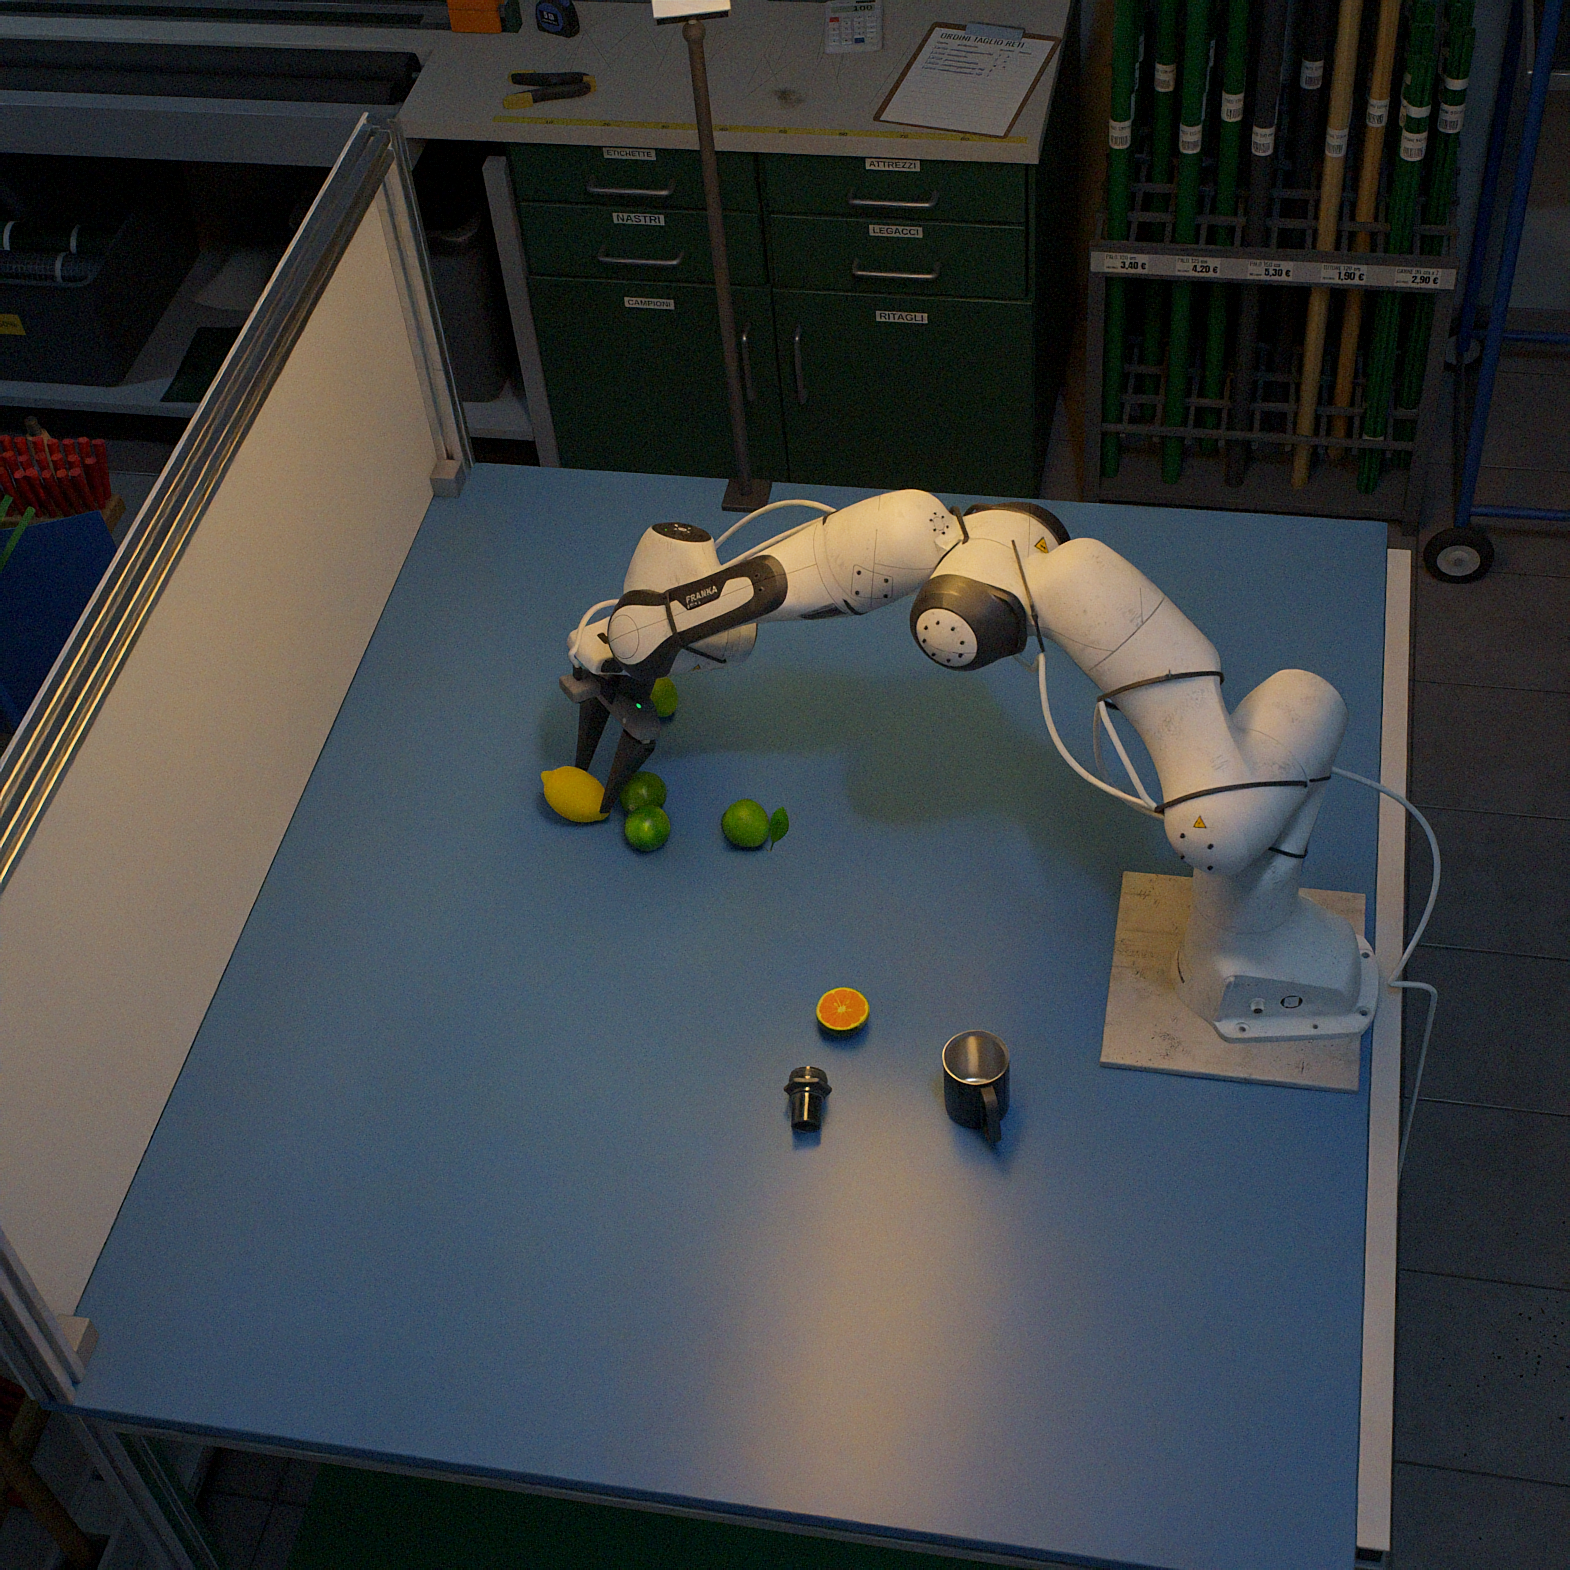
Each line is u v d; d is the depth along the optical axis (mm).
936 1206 2449
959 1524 2212
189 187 5142
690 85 3977
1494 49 4317
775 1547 2907
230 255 4939
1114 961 2634
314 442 2863
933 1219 2439
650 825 2779
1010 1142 2496
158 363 4701
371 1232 2482
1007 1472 2243
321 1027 2673
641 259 4071
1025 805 2818
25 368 4660
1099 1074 2546
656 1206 2476
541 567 3177
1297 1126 2481
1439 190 4014
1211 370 4377
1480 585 4298
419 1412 2335
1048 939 2677
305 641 2891
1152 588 2319
